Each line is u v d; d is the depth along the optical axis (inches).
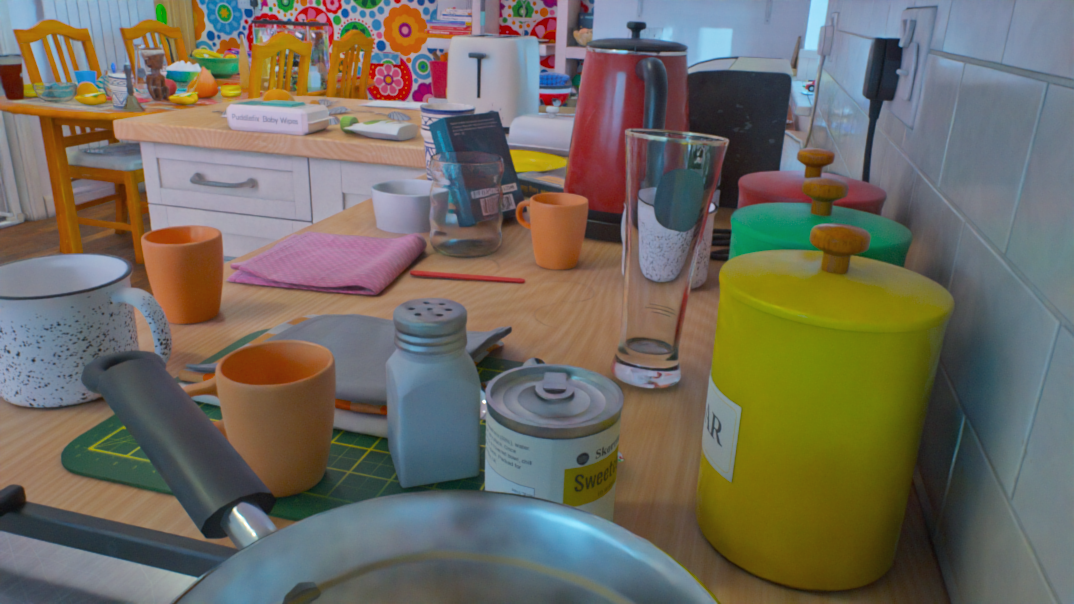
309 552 8.98
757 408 13.95
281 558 8.73
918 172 21.89
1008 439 12.51
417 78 176.89
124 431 18.88
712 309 28.36
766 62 49.17
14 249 144.79
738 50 125.91
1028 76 13.96
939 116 20.17
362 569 9.49
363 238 33.50
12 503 13.92
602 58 34.98
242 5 182.46
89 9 165.86
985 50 16.77
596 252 34.49
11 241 149.23
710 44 126.75
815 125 64.43
